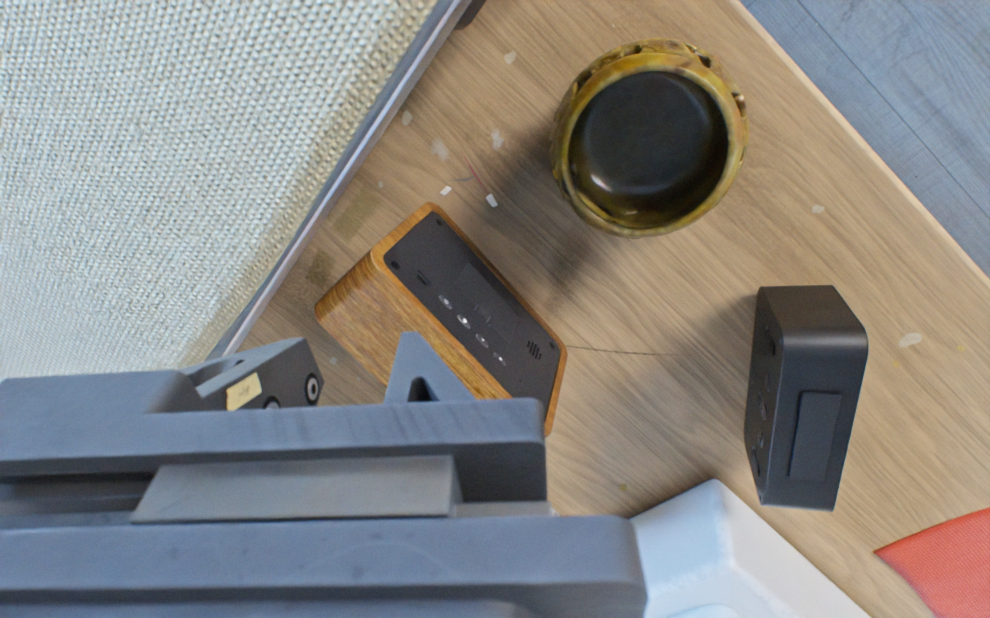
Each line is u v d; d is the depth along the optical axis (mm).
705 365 364
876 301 314
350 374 459
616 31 282
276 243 201
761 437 318
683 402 383
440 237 337
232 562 55
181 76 178
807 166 289
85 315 253
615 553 52
